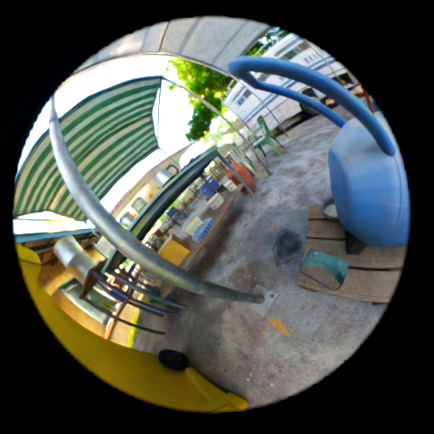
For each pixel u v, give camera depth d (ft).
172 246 2.248
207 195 6.497
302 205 1.536
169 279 0.449
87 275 0.682
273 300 0.869
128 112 2.059
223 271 2.107
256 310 0.910
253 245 2.027
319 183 1.333
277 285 1.015
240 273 1.726
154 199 1.645
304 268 0.646
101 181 3.590
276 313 0.694
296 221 1.477
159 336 1.214
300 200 1.648
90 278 0.765
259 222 2.392
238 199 4.521
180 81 5.206
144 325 1.895
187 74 4.749
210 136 63.825
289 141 4.302
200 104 9.594
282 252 1.351
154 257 0.449
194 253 2.153
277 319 0.610
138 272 2.306
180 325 1.380
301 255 1.025
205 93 8.542
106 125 1.610
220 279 1.968
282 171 2.989
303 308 0.492
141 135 4.372
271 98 4.164
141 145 5.015
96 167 2.763
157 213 2.995
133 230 1.490
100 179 3.424
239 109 7.107
